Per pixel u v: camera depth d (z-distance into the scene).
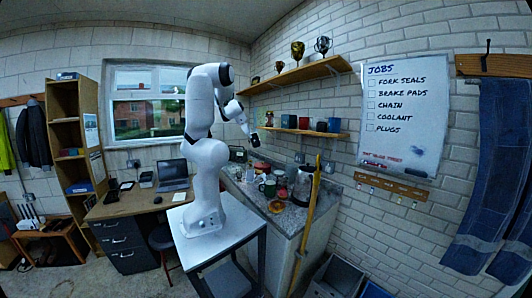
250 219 0.563
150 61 1.065
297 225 0.560
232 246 0.417
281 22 1.101
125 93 1.005
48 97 0.354
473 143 0.220
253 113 1.738
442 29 0.233
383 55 0.505
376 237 0.591
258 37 1.480
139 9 0.684
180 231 0.440
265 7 0.947
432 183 0.373
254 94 1.641
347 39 0.649
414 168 0.442
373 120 0.607
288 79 0.993
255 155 1.724
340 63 0.609
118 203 0.720
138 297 0.507
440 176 0.343
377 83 0.557
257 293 0.650
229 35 1.403
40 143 0.372
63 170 0.515
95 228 0.506
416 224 0.415
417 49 0.357
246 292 0.634
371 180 0.631
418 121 0.416
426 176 0.367
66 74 0.430
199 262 0.325
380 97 0.558
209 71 0.450
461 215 0.239
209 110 0.434
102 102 0.830
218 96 0.679
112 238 0.582
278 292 0.655
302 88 1.025
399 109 0.486
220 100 0.701
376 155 0.608
